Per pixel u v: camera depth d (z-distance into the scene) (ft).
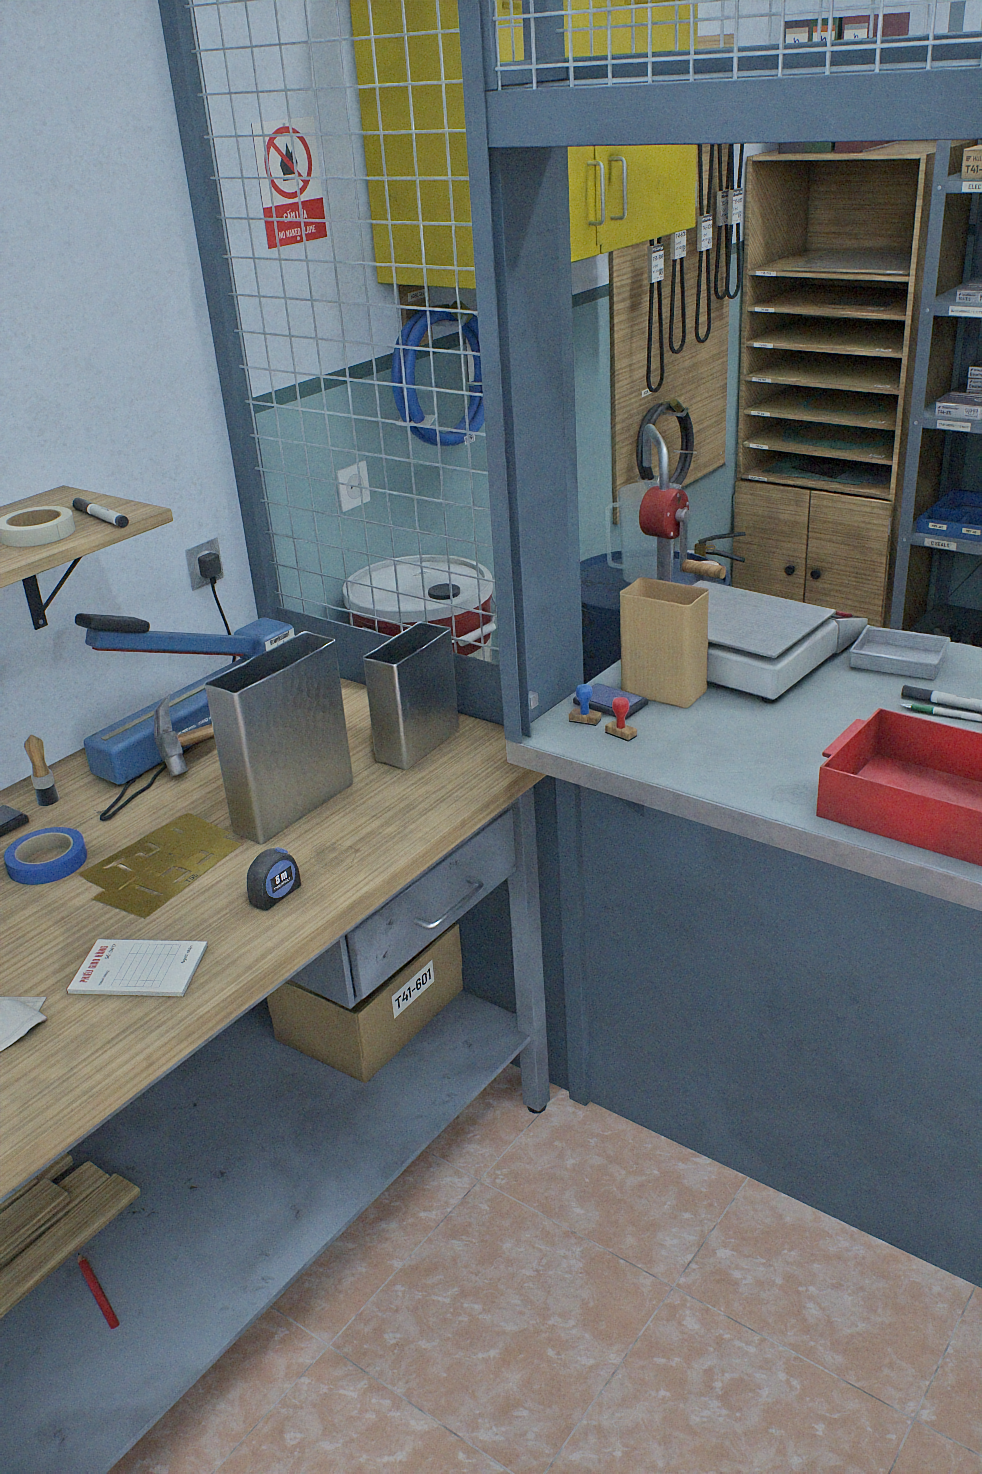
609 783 5.888
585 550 10.911
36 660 6.711
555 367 5.753
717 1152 7.507
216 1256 6.378
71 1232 6.494
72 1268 6.369
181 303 6.912
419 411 8.231
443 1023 7.798
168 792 6.584
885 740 5.751
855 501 12.145
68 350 6.424
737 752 5.927
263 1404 6.364
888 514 12.000
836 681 6.504
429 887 6.359
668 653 6.262
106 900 5.745
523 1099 7.967
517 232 5.298
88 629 6.410
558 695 6.469
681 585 6.326
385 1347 6.601
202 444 7.262
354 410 8.200
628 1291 6.804
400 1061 7.528
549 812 7.166
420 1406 6.302
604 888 7.153
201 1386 6.472
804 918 6.373
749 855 6.418
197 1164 6.920
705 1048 7.199
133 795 6.542
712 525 12.761
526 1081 7.870
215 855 6.020
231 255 7.107
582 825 7.050
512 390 5.385
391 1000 7.381
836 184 12.339
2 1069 4.815
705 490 12.454
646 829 6.771
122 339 6.665
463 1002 7.959
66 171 6.182
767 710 6.274
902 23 11.116
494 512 5.616
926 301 10.979
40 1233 6.521
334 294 7.813
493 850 6.766
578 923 7.323
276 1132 7.090
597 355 10.335
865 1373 6.310
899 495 12.053
